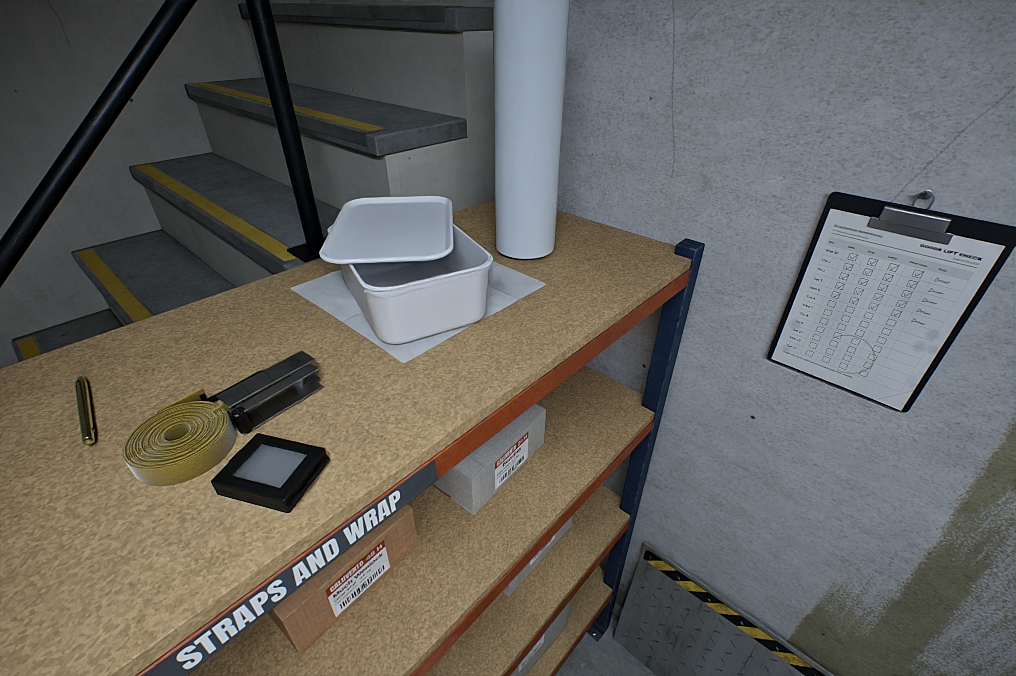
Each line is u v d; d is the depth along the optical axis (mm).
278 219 1101
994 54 594
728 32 770
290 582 422
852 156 729
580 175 1070
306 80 1436
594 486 963
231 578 385
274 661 674
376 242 688
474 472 823
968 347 730
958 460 801
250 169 1431
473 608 752
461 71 1016
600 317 711
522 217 809
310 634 680
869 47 666
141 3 1333
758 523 1136
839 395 888
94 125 641
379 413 541
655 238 1009
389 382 585
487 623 1076
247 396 514
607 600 1517
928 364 760
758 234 866
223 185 1302
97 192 1417
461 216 1046
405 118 1056
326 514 434
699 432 1142
